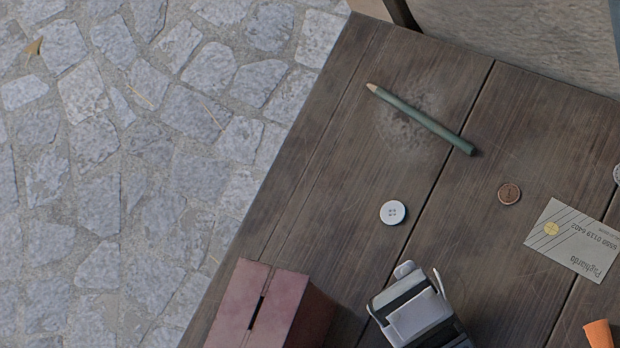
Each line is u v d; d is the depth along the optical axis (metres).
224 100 2.151
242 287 0.991
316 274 1.077
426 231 1.072
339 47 1.143
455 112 1.103
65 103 2.201
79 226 2.122
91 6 2.253
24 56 2.248
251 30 2.183
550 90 1.094
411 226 1.076
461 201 1.076
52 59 2.232
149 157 2.138
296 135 1.122
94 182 2.142
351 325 1.057
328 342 1.056
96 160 2.155
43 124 2.195
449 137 1.085
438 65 1.120
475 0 1.031
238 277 0.995
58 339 2.061
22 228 2.139
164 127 2.155
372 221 1.084
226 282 1.089
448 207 1.076
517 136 1.086
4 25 2.273
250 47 2.175
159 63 2.197
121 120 2.170
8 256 2.125
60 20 2.255
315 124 1.122
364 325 1.056
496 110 1.097
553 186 1.066
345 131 1.115
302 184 1.106
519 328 1.032
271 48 2.165
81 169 2.155
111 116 2.179
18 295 2.100
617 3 0.908
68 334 2.063
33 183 2.162
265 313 0.981
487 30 1.080
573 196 1.060
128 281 2.072
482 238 1.062
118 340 2.045
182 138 2.142
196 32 2.200
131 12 2.240
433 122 1.093
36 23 2.266
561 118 1.084
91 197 2.134
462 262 1.058
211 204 2.094
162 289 2.057
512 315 1.037
